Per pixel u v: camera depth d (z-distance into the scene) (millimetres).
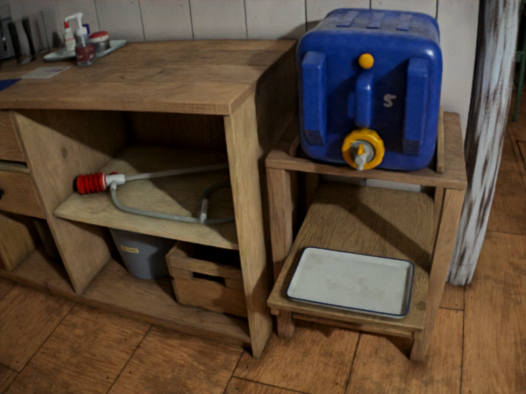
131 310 1413
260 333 1304
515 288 1456
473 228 1369
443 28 1108
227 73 1034
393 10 1039
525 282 1472
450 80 1179
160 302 1431
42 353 1369
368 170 982
